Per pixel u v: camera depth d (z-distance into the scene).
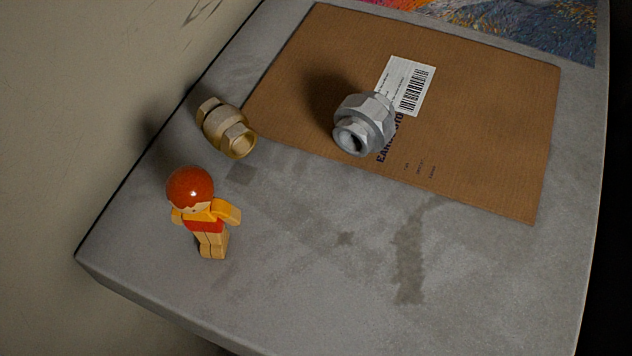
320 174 0.453
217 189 0.451
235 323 0.380
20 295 0.371
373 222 0.423
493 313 0.371
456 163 0.447
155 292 0.398
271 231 0.424
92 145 0.411
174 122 0.499
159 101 0.485
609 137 1.220
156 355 0.638
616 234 1.062
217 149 0.458
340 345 0.366
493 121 0.472
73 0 0.335
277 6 0.596
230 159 0.469
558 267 0.387
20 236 0.357
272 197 0.443
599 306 0.971
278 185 0.449
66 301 0.433
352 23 0.563
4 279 0.349
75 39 0.352
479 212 0.421
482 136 0.462
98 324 0.492
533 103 0.482
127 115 0.444
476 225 0.415
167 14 0.449
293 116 0.488
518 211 0.415
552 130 0.466
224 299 0.392
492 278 0.387
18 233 0.354
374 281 0.393
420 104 0.488
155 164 0.471
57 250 0.404
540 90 0.492
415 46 0.536
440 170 0.443
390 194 0.437
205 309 0.388
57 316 0.425
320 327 0.375
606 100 0.487
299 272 0.401
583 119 0.472
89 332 0.480
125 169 0.467
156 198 0.449
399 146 0.461
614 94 1.164
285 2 0.599
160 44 0.455
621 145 1.203
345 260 0.405
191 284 0.400
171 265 0.411
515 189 0.427
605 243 1.052
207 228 0.382
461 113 0.479
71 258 0.425
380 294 0.387
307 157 0.464
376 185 0.443
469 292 0.382
